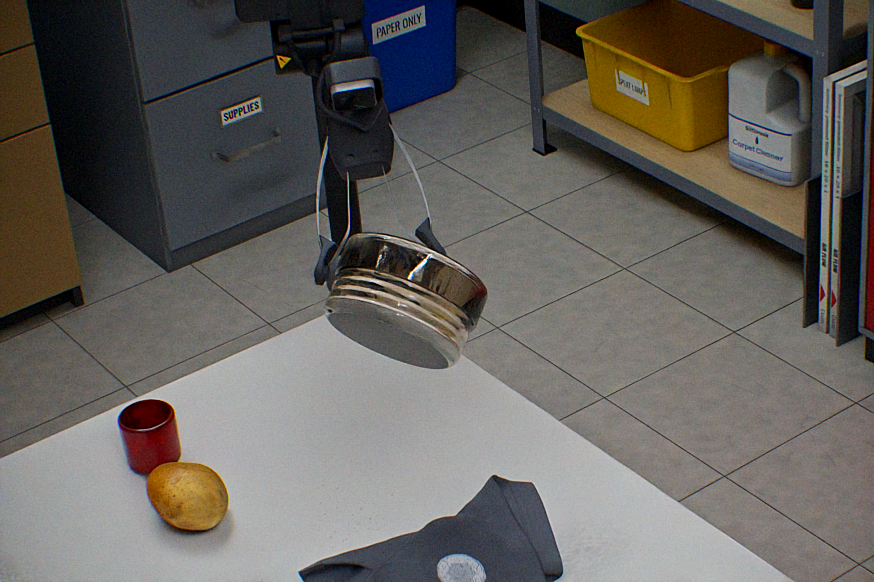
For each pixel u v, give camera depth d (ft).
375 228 12.960
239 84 12.292
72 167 13.352
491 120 14.177
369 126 6.246
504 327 11.856
